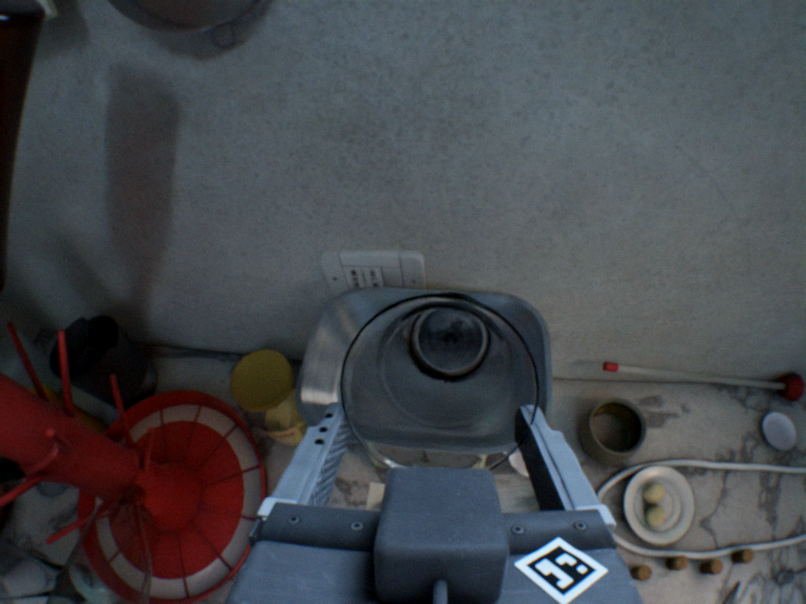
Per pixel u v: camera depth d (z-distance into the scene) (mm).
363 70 288
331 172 375
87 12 251
